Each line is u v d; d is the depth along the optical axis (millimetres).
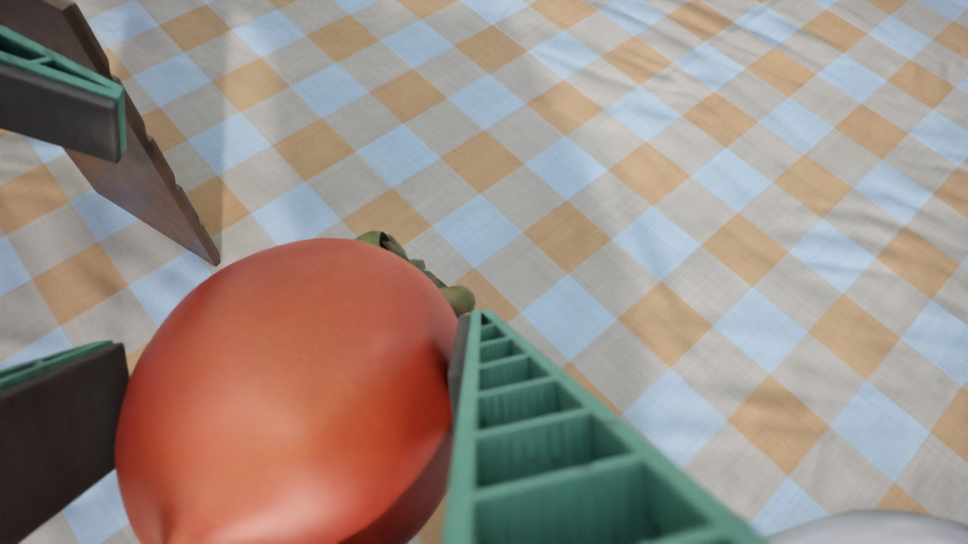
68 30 158
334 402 82
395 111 305
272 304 89
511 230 272
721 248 273
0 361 229
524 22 345
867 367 247
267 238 263
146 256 256
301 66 318
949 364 249
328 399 82
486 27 341
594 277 262
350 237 266
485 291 255
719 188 290
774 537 78
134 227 263
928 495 222
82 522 203
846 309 260
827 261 272
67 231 260
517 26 343
